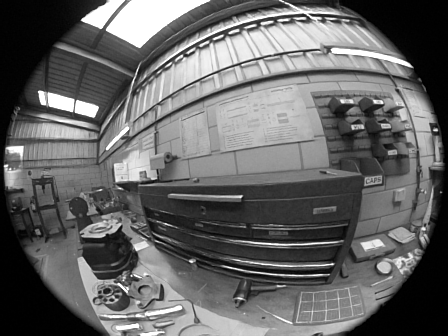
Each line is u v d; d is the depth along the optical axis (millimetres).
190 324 139
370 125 361
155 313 151
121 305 136
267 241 366
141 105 1423
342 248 228
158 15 488
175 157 1070
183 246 545
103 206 1555
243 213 383
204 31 877
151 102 1265
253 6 441
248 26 628
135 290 241
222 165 872
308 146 615
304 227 300
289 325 102
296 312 150
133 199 1615
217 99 855
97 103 2055
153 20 556
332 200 259
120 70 1185
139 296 215
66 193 1853
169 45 1116
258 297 276
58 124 1524
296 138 638
